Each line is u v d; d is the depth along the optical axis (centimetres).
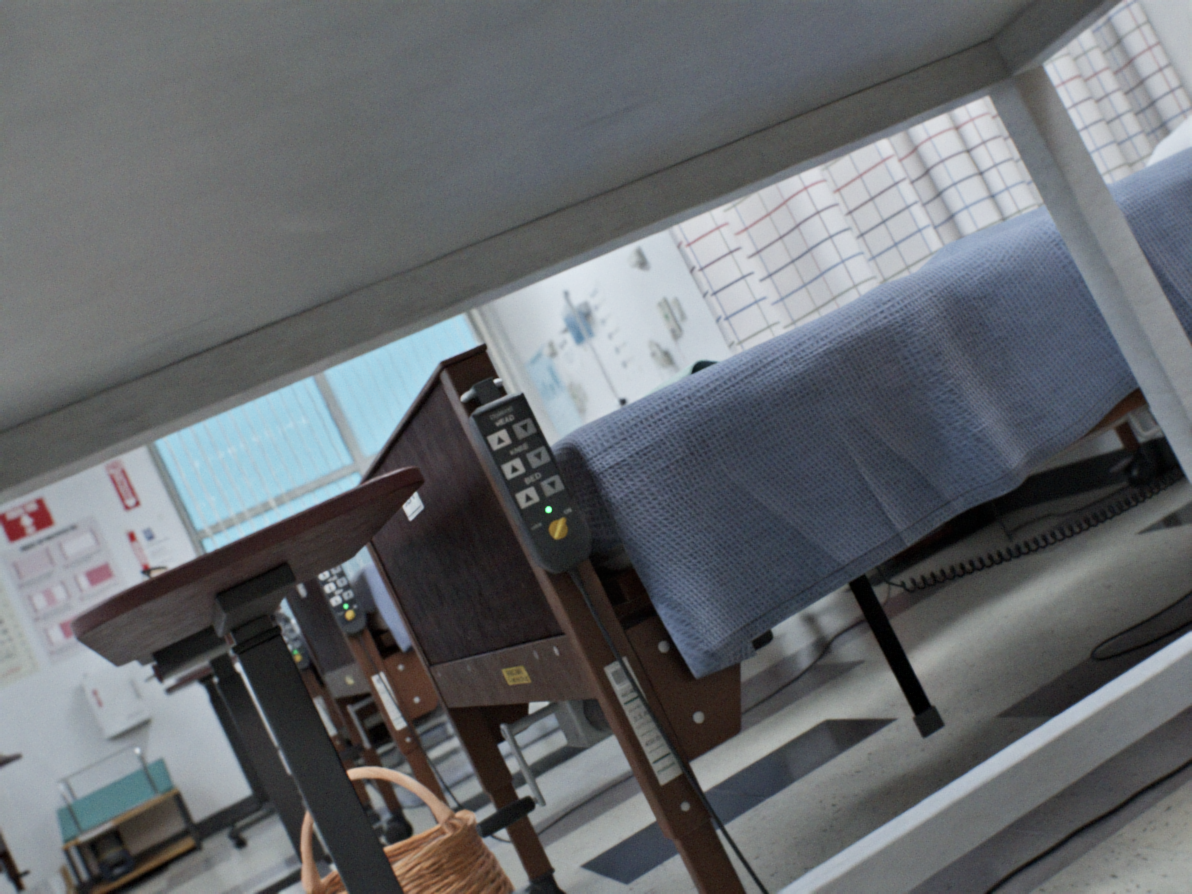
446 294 109.9
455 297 110.1
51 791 673.0
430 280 109.8
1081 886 138.6
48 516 699.6
